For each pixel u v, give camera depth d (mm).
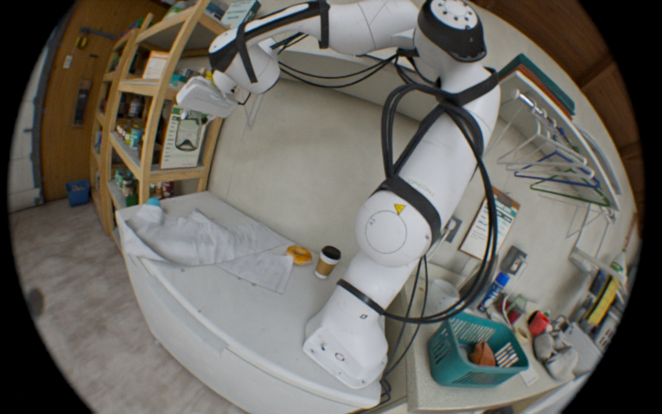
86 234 695
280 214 859
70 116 516
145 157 508
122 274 748
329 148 756
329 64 467
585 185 154
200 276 385
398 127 674
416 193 198
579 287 387
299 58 480
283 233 872
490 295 518
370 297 282
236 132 858
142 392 237
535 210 534
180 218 524
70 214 639
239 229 663
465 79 193
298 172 805
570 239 445
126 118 862
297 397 270
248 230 684
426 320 217
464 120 201
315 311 443
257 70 315
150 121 470
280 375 251
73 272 394
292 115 772
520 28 370
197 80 333
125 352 355
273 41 343
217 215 684
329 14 217
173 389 372
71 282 336
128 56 542
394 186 206
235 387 358
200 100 383
